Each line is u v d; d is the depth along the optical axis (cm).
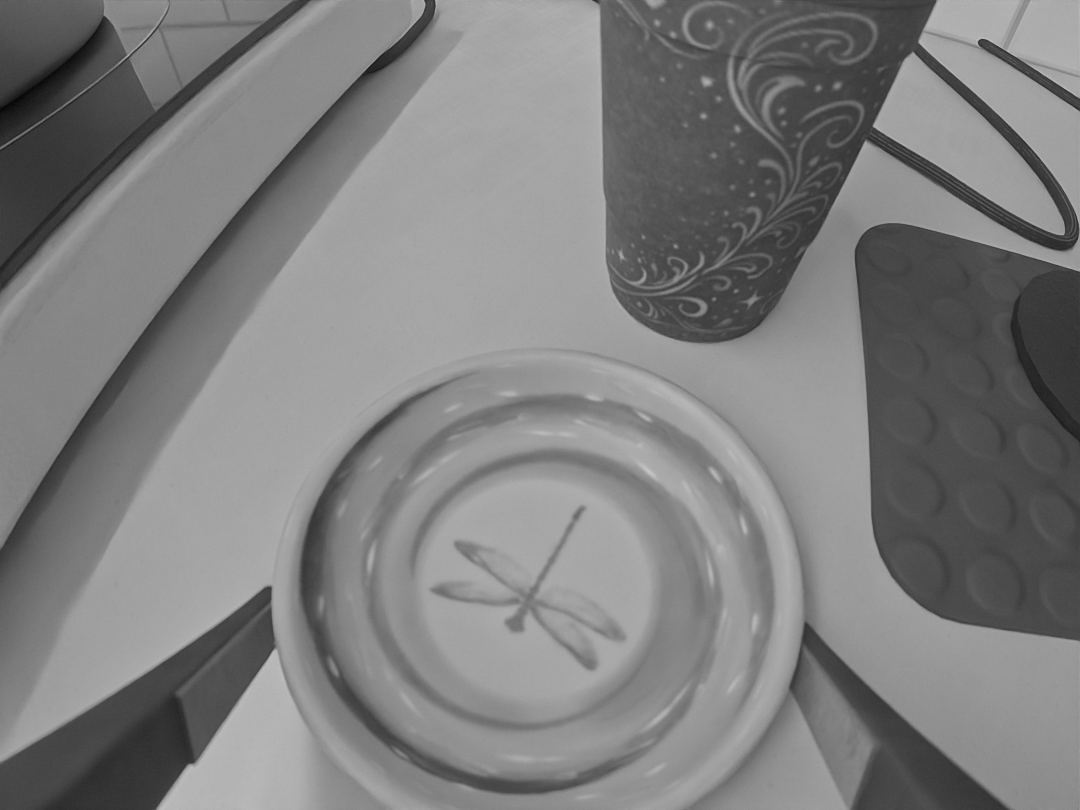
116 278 14.1
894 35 9.0
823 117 10.4
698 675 10.6
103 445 14.9
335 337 16.9
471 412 13.6
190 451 14.8
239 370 16.3
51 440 13.0
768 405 15.4
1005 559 12.5
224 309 17.6
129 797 6.3
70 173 13.1
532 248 18.9
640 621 11.6
